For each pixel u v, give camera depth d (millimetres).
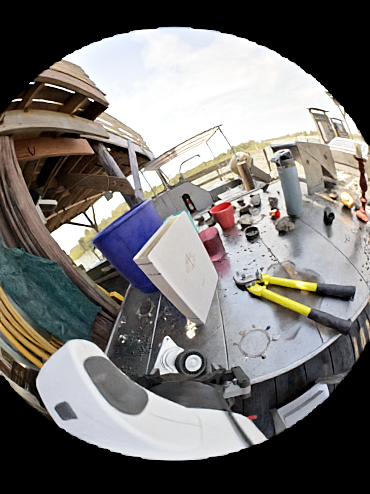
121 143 2087
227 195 2402
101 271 3468
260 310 239
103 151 1567
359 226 116
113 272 3218
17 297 152
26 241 257
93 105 653
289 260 282
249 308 260
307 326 136
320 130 754
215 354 211
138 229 388
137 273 434
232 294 319
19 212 235
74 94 351
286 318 183
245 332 217
